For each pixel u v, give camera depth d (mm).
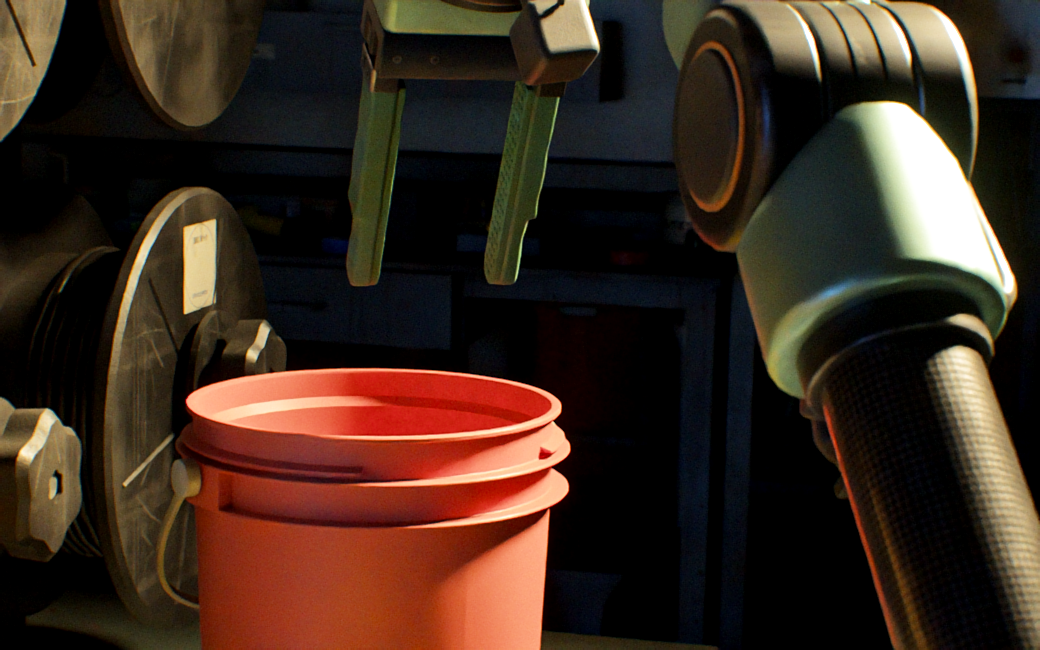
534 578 998
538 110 905
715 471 5072
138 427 1131
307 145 3657
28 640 1301
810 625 4462
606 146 3547
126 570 1129
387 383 1095
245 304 1276
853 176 528
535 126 910
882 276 513
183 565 1204
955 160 548
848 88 541
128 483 1119
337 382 1091
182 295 1180
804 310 521
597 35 3418
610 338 5176
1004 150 4906
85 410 1138
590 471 5762
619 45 3519
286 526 946
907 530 495
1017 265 5447
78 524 1168
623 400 5225
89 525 1165
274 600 955
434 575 950
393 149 901
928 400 506
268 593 956
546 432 993
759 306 537
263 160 3698
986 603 480
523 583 987
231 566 968
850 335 517
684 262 3224
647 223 3537
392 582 945
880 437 507
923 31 556
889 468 503
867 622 4494
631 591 4677
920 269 514
